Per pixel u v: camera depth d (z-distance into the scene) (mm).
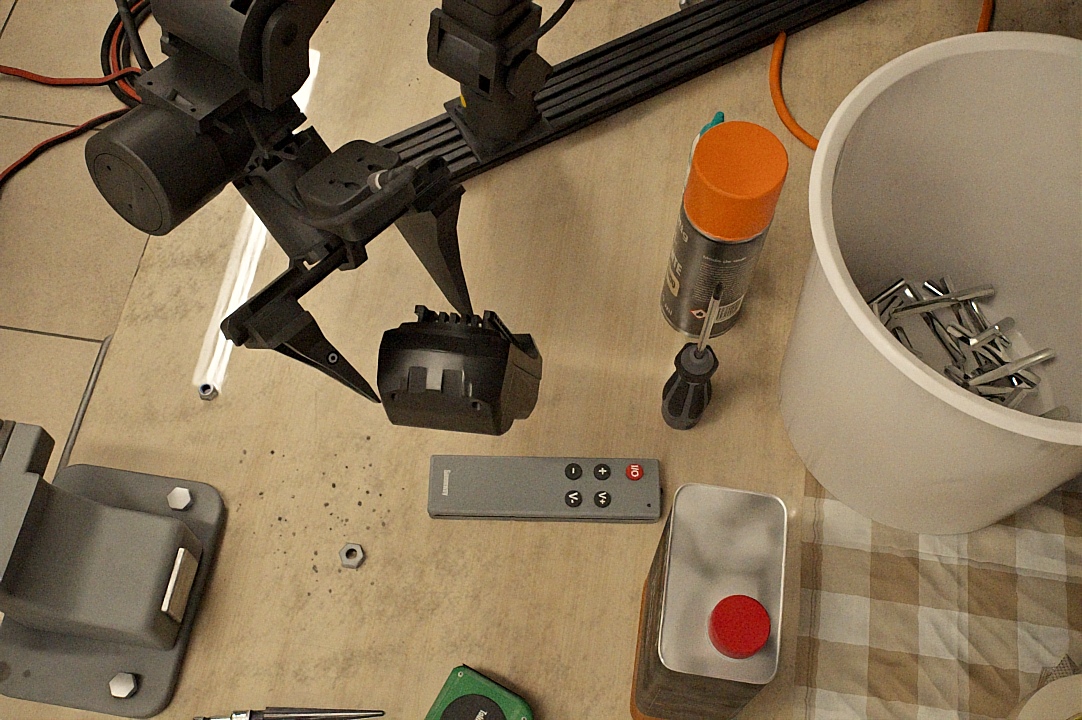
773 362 926
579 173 1005
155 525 792
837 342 716
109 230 2012
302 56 623
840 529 865
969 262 917
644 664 727
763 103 1039
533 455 891
